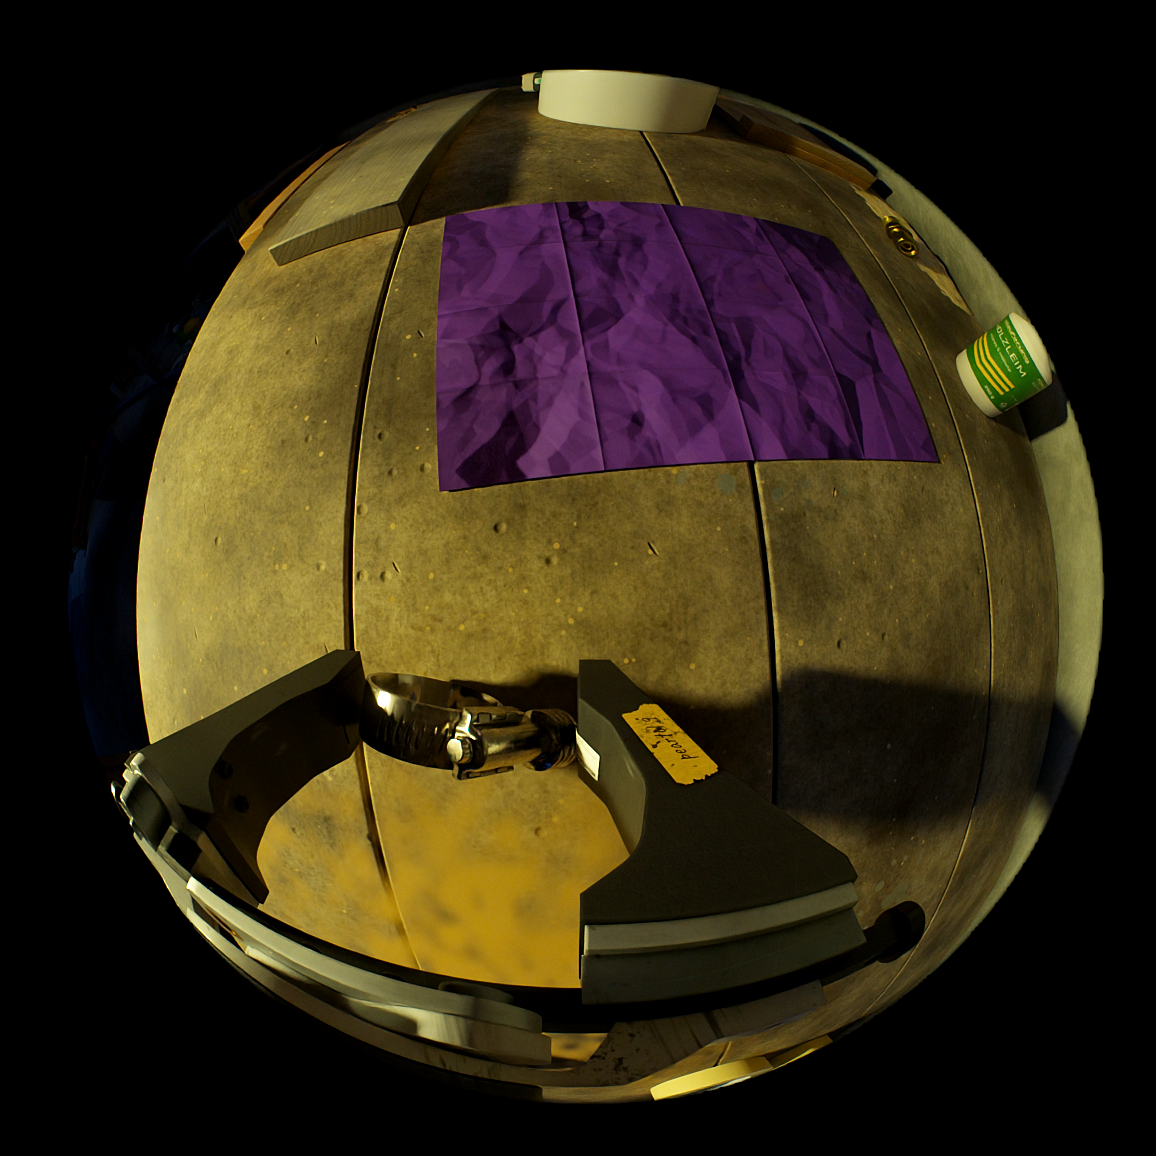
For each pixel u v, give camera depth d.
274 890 0.122
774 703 0.149
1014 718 0.155
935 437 0.166
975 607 0.158
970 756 0.150
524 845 0.135
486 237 0.159
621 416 0.152
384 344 0.151
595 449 0.150
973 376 0.161
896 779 0.146
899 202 0.192
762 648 0.148
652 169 0.176
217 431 0.142
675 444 0.152
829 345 0.165
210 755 0.061
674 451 0.152
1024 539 0.168
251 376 0.146
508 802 0.136
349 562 0.143
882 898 0.139
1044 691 0.160
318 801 0.130
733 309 0.162
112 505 0.926
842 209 0.191
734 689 0.146
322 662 0.108
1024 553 0.167
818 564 0.153
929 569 0.157
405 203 0.145
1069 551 0.151
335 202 0.137
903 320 0.176
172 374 0.888
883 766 0.146
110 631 0.878
